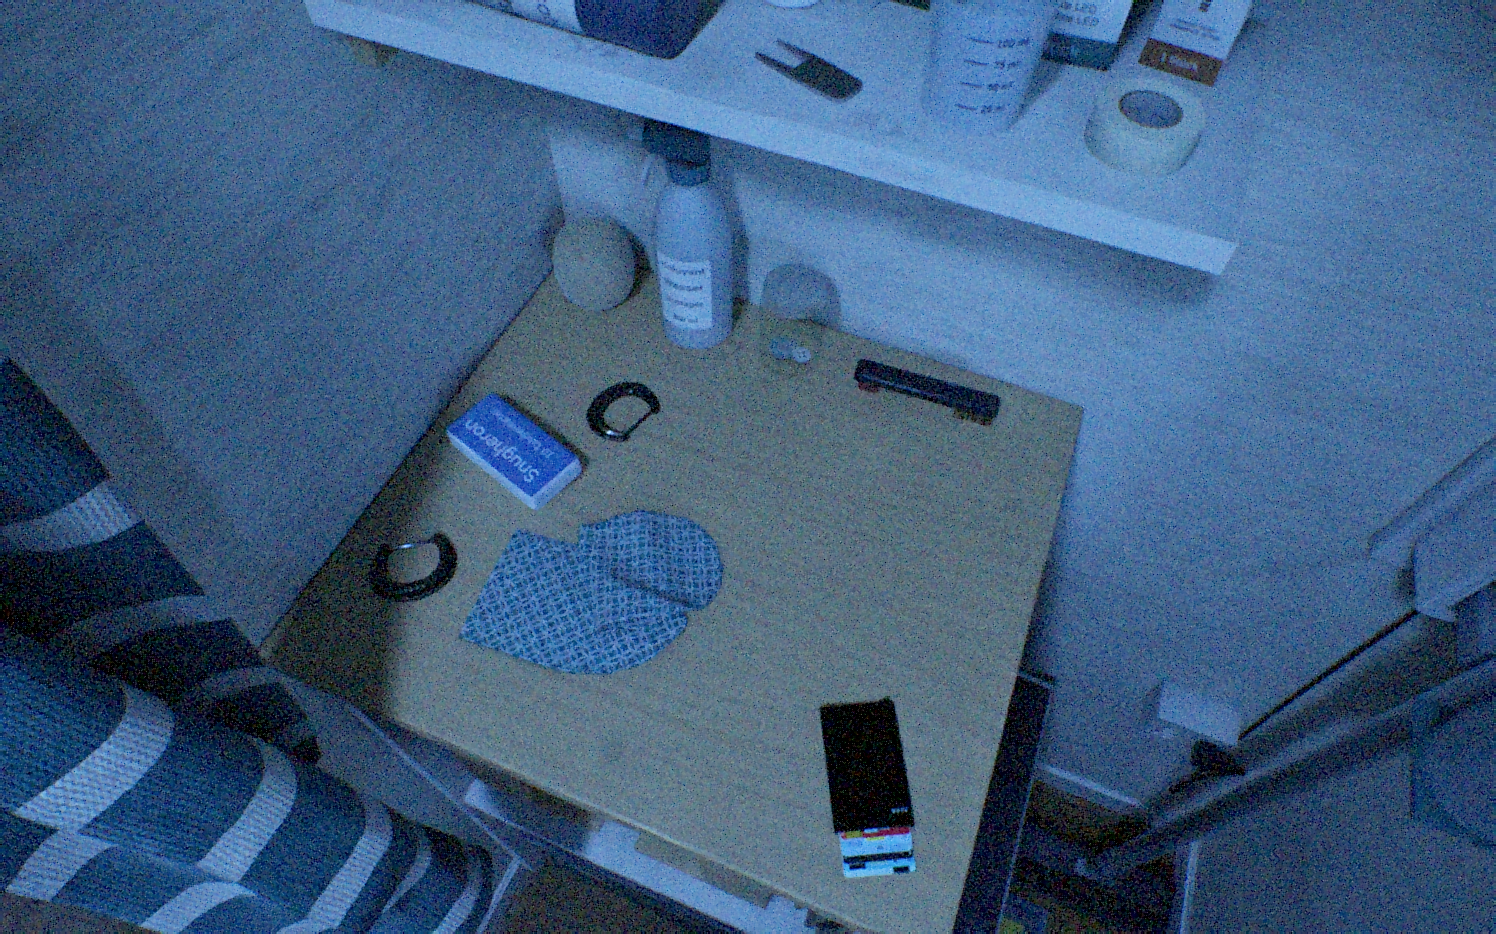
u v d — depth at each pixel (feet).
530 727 2.031
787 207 2.453
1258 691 3.452
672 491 2.398
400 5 1.611
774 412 2.558
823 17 1.626
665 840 1.916
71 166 1.358
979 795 1.973
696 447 2.482
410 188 2.102
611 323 2.735
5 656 1.168
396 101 1.964
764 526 2.345
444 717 2.039
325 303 1.963
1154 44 1.531
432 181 2.169
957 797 1.969
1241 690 3.493
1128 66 1.562
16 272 1.334
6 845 1.399
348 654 2.118
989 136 1.439
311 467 2.097
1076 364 2.496
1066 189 1.370
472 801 3.346
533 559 2.263
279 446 1.974
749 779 1.979
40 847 1.447
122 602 1.522
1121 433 2.641
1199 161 1.417
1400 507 2.451
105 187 1.418
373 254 2.057
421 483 2.392
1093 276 2.244
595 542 2.262
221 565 1.928
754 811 1.941
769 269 2.669
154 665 1.680
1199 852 4.569
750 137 1.497
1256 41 1.619
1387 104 1.685
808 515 2.367
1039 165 1.401
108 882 1.571
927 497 2.409
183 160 1.530
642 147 2.484
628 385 2.573
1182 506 2.789
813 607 2.218
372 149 1.943
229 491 1.879
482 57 1.585
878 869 1.880
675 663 2.126
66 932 4.421
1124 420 2.594
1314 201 1.882
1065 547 3.198
